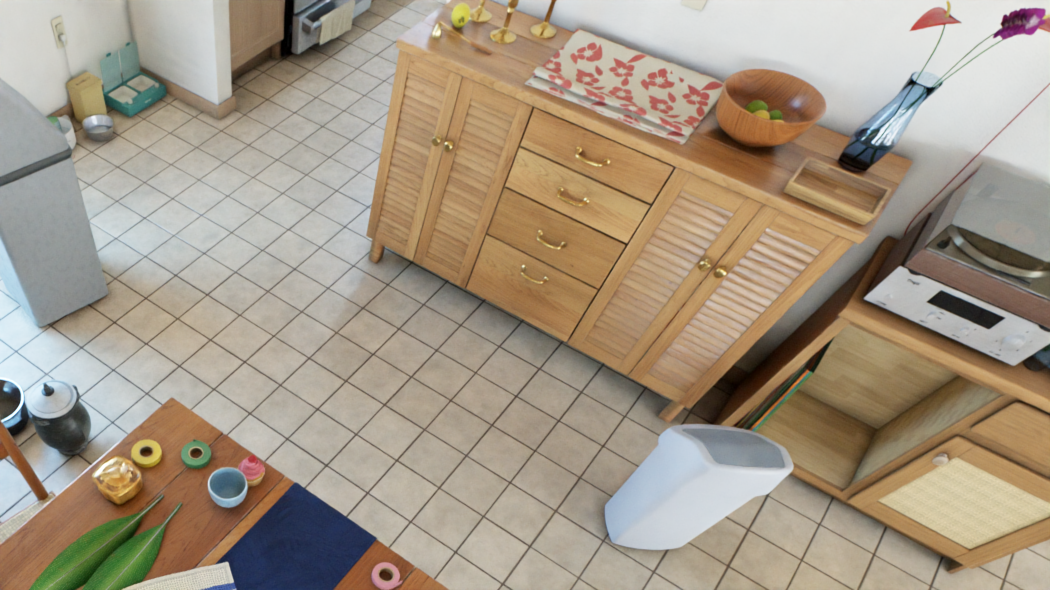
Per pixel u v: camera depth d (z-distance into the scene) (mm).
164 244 2823
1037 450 1709
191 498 1351
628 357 2274
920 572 2130
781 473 1693
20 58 2885
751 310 1914
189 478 1374
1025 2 1455
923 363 2051
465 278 2487
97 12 3036
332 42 3597
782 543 2174
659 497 1892
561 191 2015
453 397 2450
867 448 2237
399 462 2311
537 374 2505
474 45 1966
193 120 3247
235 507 1342
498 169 2100
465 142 2115
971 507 1919
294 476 2278
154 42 3187
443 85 2024
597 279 2145
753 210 1727
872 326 1743
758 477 1704
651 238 1950
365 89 3388
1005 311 1584
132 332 2584
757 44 1788
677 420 2408
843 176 1674
